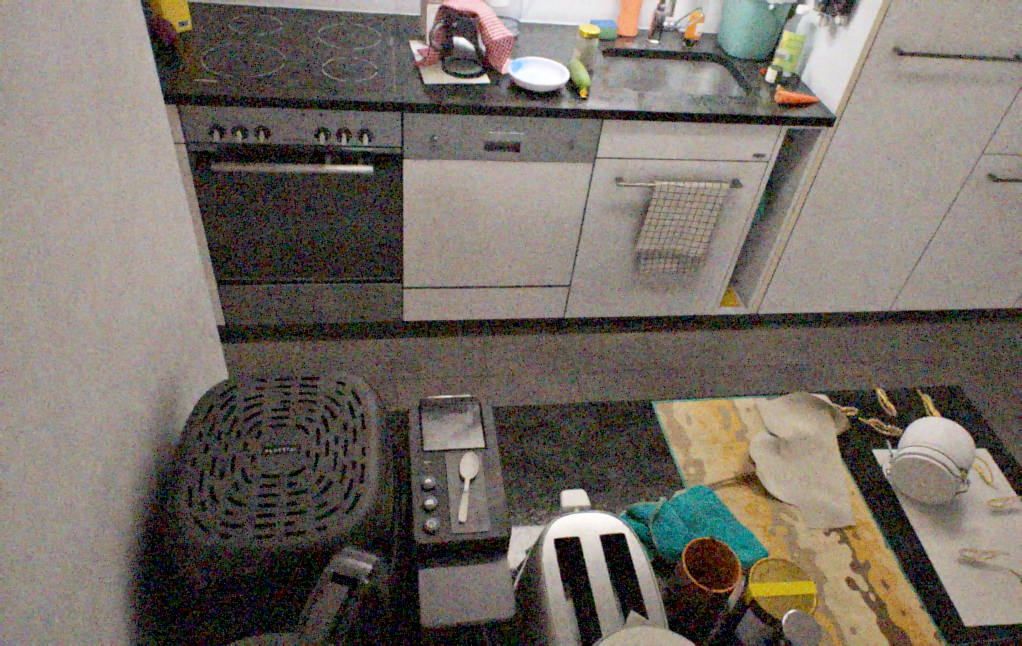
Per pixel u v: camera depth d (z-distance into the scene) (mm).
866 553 1076
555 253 2363
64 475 518
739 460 1175
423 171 2082
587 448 1156
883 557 1075
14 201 457
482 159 2082
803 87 2296
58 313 514
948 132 2289
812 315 2846
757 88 2248
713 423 1226
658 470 1142
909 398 1328
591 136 2089
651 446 1175
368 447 729
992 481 1193
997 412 2639
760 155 2231
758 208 2447
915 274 2708
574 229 2310
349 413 757
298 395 766
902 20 2005
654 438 1188
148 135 721
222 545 636
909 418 1291
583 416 1204
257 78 1910
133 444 659
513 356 2550
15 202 458
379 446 736
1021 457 2492
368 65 2042
